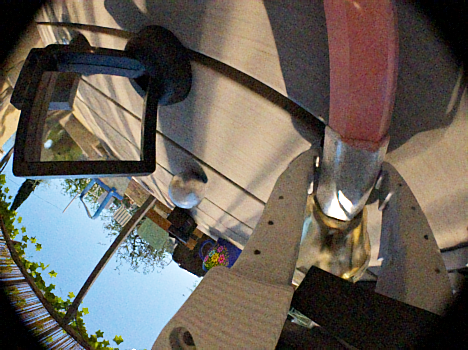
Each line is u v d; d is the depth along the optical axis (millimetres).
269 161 100
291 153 85
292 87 57
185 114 107
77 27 77
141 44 55
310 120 71
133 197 5816
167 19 53
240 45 52
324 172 51
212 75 71
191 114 104
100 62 56
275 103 69
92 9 54
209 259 449
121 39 73
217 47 57
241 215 210
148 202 1369
